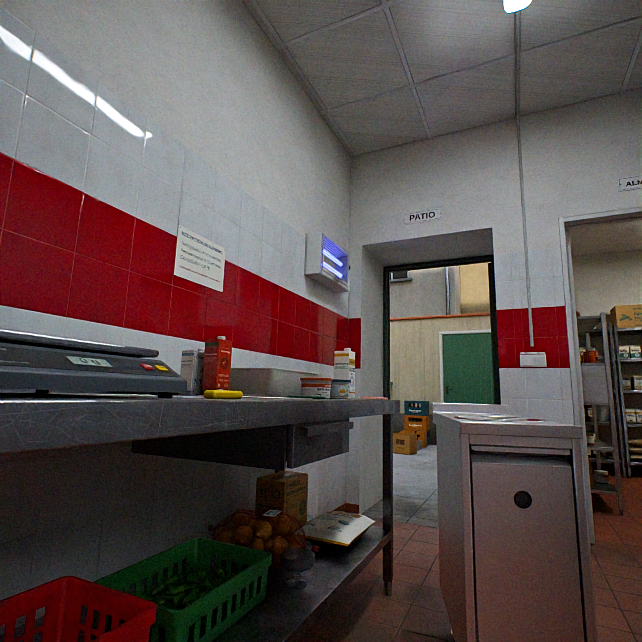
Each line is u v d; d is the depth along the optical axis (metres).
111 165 1.393
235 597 1.116
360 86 2.732
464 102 2.853
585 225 2.773
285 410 1.007
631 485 4.386
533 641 1.064
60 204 1.227
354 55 2.485
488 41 2.362
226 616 1.044
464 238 3.173
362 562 1.512
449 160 3.172
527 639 1.067
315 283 2.791
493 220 2.955
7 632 0.847
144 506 1.445
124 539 1.366
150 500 1.469
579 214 2.723
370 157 3.477
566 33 2.297
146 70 1.555
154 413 0.645
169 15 1.679
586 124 2.796
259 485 1.816
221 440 1.183
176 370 1.612
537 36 2.320
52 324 1.188
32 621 0.891
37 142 1.176
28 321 1.130
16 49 1.138
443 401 7.717
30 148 1.158
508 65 2.527
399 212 3.280
